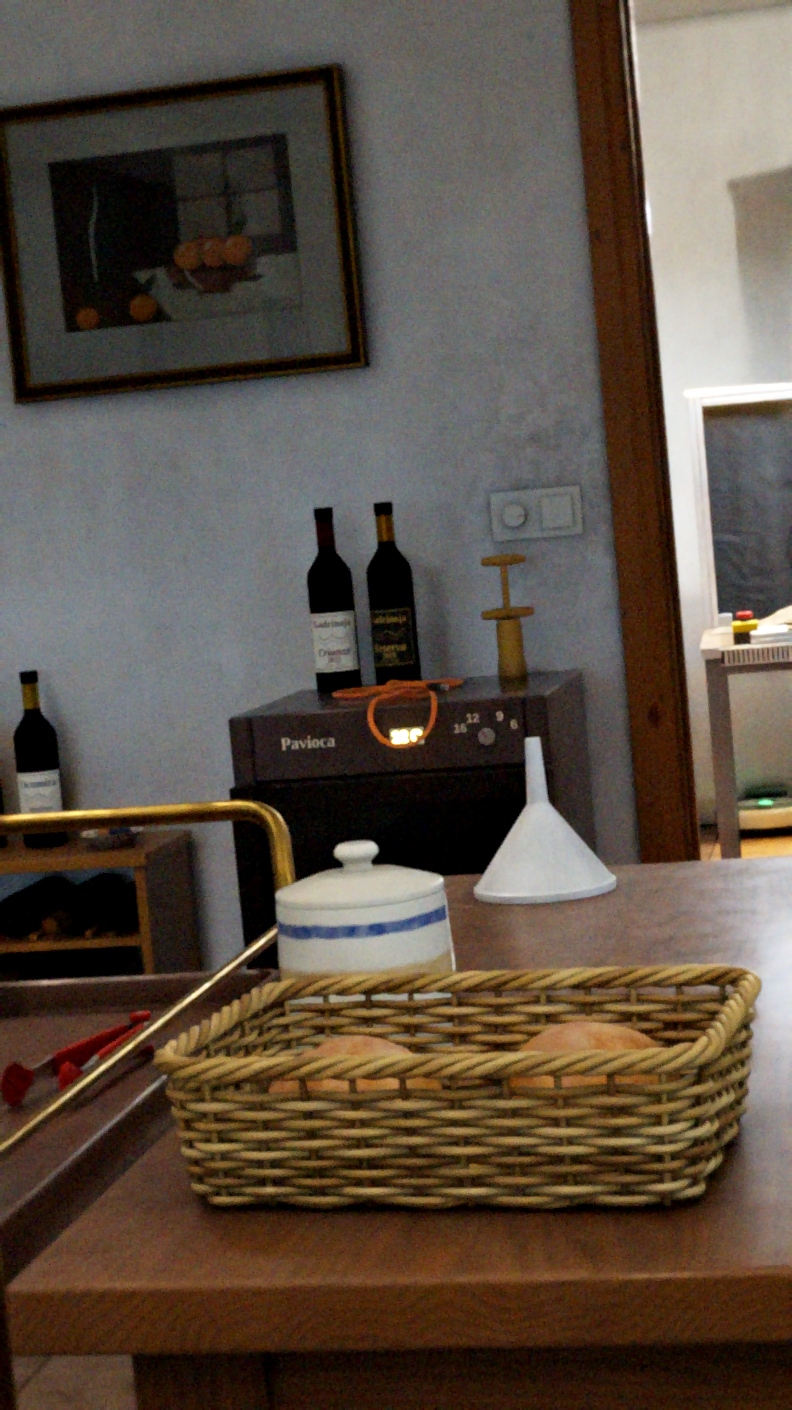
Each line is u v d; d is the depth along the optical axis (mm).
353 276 3852
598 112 3774
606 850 3905
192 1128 1062
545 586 3883
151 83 3929
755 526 6854
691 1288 927
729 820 6019
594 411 3839
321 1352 1010
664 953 1576
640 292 3806
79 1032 1824
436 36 3830
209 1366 1012
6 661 4077
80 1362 3179
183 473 3983
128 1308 974
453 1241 991
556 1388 992
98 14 3935
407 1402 1005
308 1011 1217
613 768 3890
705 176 7594
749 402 6824
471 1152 1020
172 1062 1054
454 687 3655
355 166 3876
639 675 3849
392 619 3747
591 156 3783
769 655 5926
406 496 3913
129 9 3924
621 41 3774
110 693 4046
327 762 3436
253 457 3957
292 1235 1020
